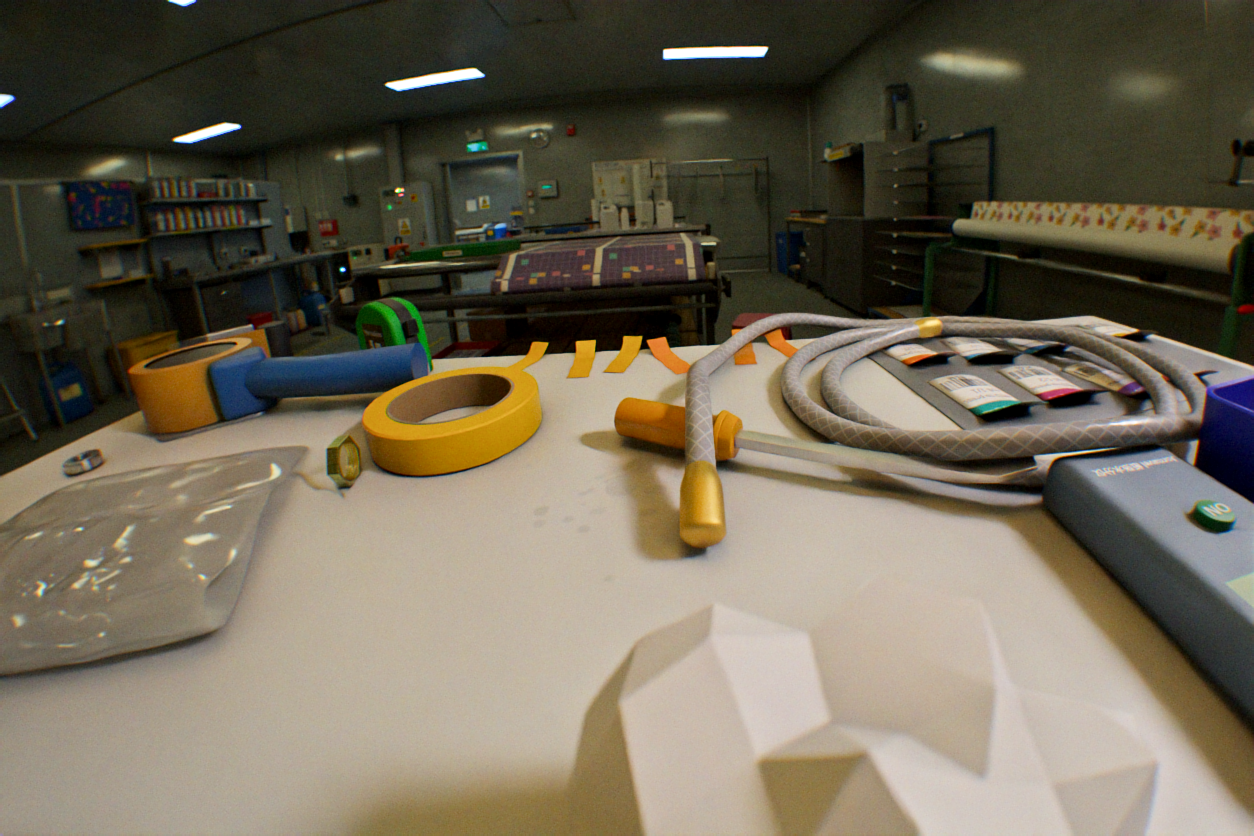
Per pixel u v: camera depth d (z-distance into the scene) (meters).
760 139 6.630
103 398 2.388
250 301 4.227
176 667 0.086
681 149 6.635
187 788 0.055
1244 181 1.018
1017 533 0.145
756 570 0.148
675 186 6.755
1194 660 0.074
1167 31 1.338
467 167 12.129
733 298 5.041
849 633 0.052
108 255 2.534
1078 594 0.111
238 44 2.726
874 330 0.393
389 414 0.232
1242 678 0.058
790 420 0.261
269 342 0.359
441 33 3.516
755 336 0.394
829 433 0.225
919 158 3.514
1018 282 2.603
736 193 6.803
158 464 0.200
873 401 0.276
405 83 4.617
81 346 1.972
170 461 0.205
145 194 2.884
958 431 0.175
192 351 0.280
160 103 3.273
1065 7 1.874
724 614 0.060
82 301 2.298
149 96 3.028
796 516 0.175
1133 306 1.744
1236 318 0.886
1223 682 0.063
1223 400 0.124
